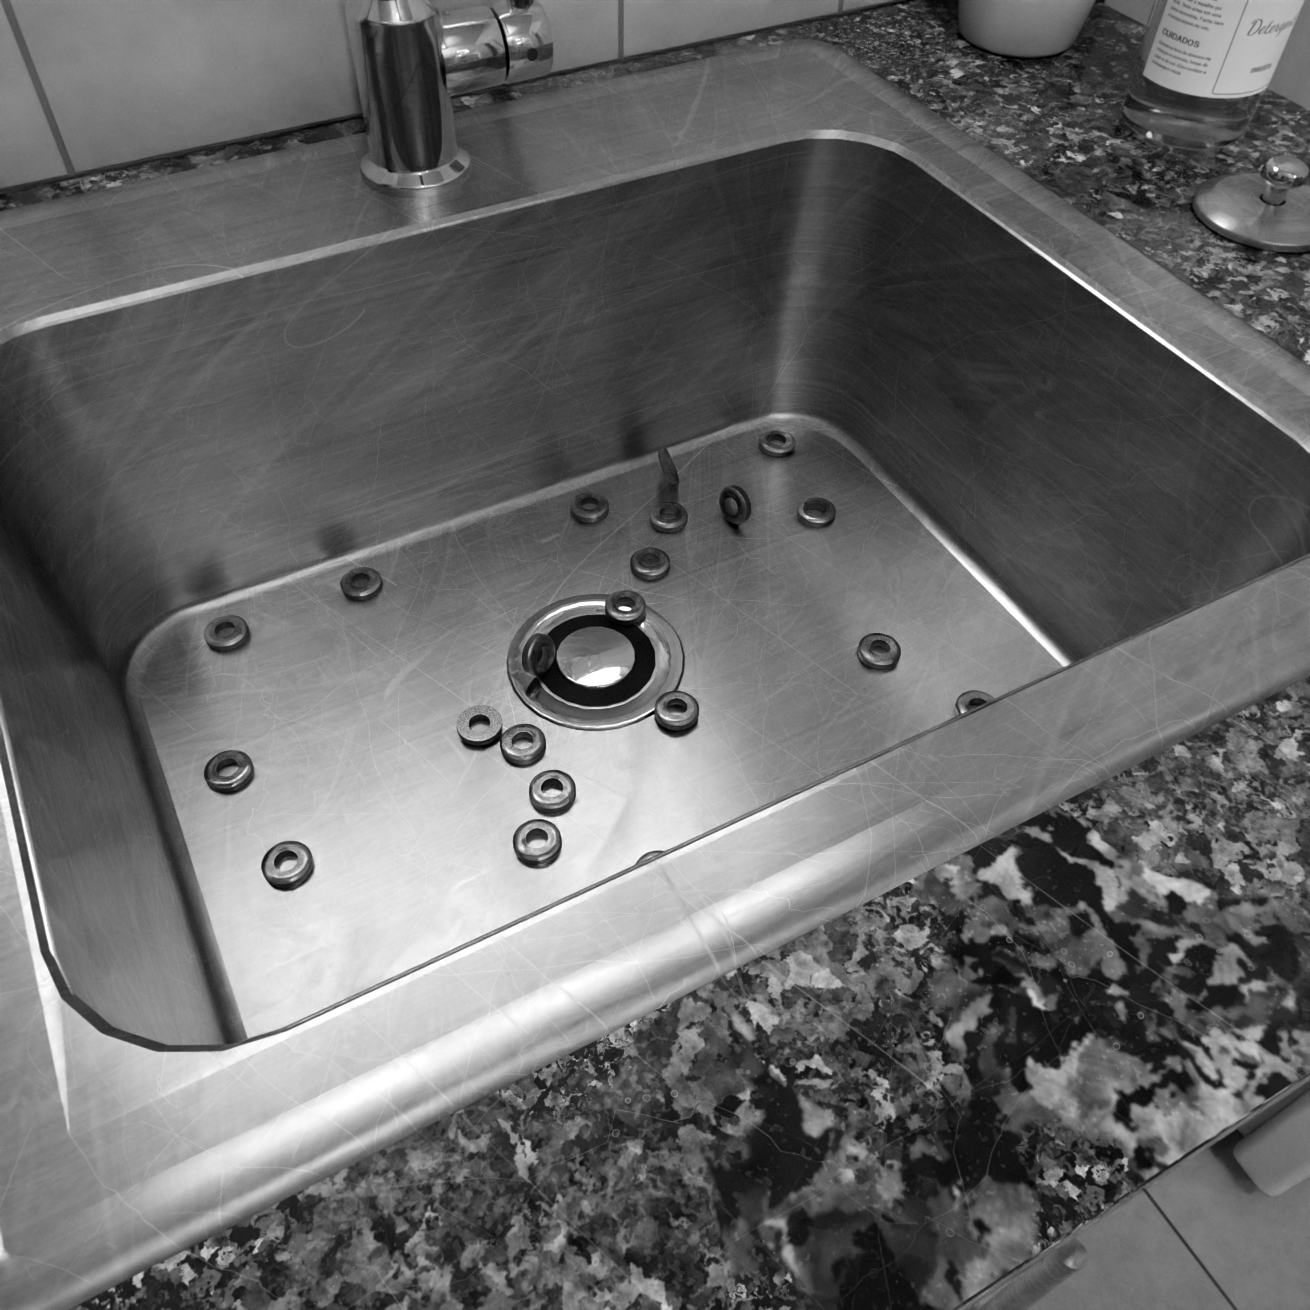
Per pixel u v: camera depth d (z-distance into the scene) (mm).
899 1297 248
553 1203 259
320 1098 271
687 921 302
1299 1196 1084
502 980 291
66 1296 243
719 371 670
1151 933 305
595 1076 278
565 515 653
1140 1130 272
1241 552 476
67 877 335
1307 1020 290
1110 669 360
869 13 695
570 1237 255
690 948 295
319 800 527
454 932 486
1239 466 466
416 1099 270
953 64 651
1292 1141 978
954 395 604
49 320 475
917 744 340
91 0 507
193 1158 262
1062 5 628
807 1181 263
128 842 432
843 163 601
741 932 299
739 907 304
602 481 672
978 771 334
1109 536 539
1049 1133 271
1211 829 326
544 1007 285
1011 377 564
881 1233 256
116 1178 259
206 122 564
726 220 603
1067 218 536
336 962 476
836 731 557
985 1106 275
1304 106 652
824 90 621
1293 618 376
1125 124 606
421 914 491
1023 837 323
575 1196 260
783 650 590
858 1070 280
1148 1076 280
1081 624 574
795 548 638
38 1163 261
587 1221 257
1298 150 590
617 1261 252
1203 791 334
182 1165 261
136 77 536
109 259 502
